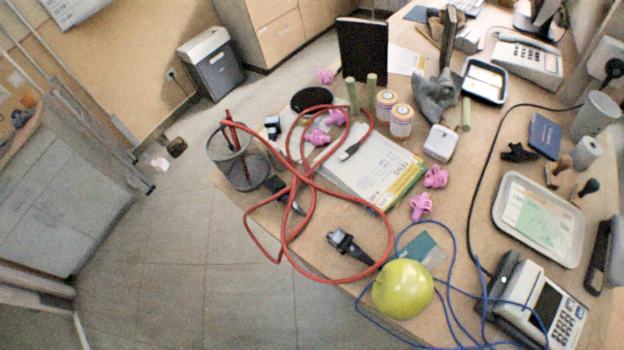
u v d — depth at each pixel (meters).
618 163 0.942
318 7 1.871
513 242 0.300
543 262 0.268
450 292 0.286
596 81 0.322
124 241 1.258
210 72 1.628
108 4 1.000
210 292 1.033
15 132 0.725
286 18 1.686
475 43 0.537
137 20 1.203
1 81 0.687
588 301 0.212
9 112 0.774
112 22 1.079
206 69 1.589
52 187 0.859
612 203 0.274
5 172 0.632
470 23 0.675
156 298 1.033
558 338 0.178
